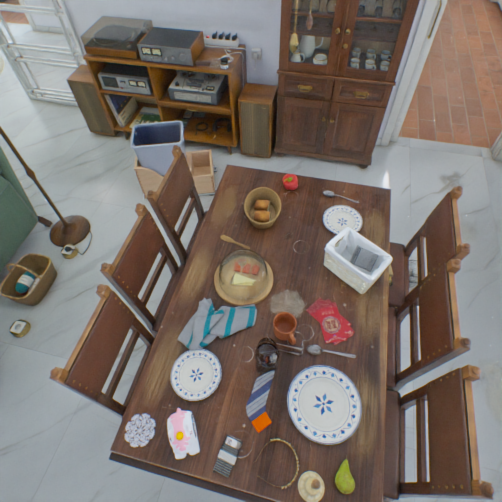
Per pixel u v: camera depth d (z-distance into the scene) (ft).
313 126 9.353
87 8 9.623
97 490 5.953
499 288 7.865
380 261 5.048
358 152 9.643
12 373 7.114
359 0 6.911
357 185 6.367
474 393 6.639
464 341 3.962
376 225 5.836
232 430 4.166
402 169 10.097
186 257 6.751
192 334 4.844
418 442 4.469
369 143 9.334
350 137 9.336
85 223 9.199
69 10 9.789
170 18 9.298
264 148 10.160
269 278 5.255
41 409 6.709
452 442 3.741
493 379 6.771
